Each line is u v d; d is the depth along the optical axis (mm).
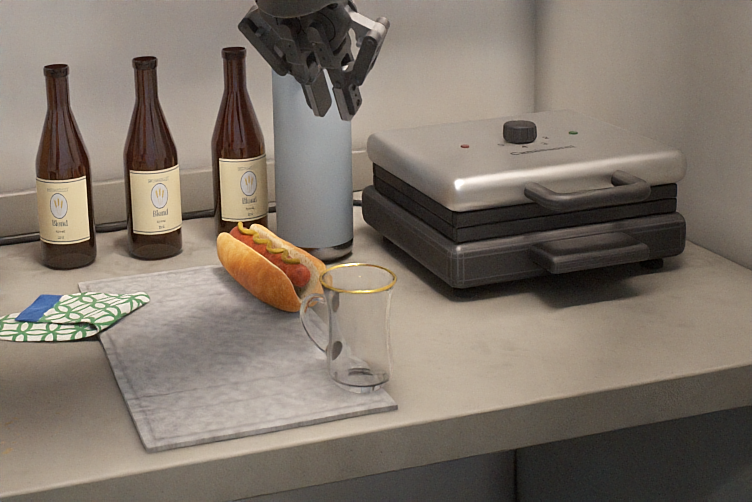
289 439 883
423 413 909
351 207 1232
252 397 940
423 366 986
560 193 1060
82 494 846
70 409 949
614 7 1325
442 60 1471
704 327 1027
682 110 1228
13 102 1358
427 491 1573
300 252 1113
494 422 914
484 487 1592
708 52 1180
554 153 1146
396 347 1025
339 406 917
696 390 952
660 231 1139
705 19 1180
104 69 1375
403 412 912
